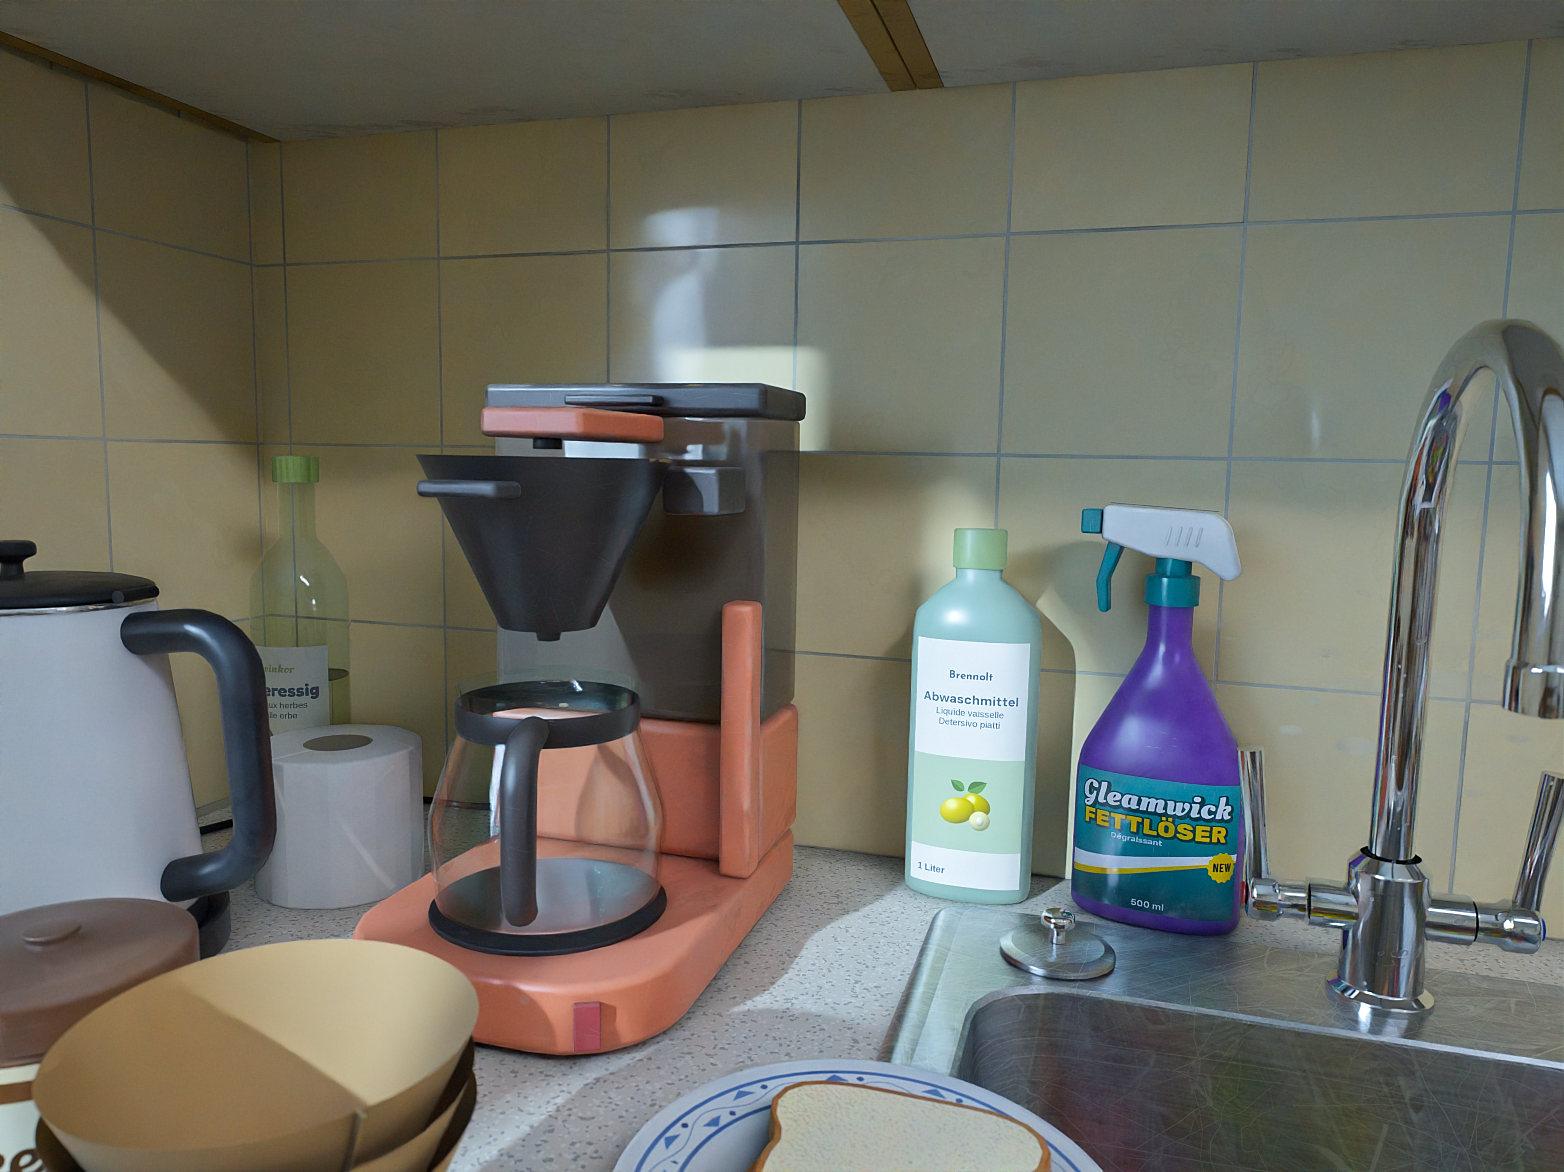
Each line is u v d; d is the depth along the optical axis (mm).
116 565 811
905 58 693
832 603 810
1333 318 692
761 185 792
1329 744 719
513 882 509
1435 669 696
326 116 835
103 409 794
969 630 714
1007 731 715
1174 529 682
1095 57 686
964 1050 556
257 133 883
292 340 925
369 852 712
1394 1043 565
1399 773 585
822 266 785
